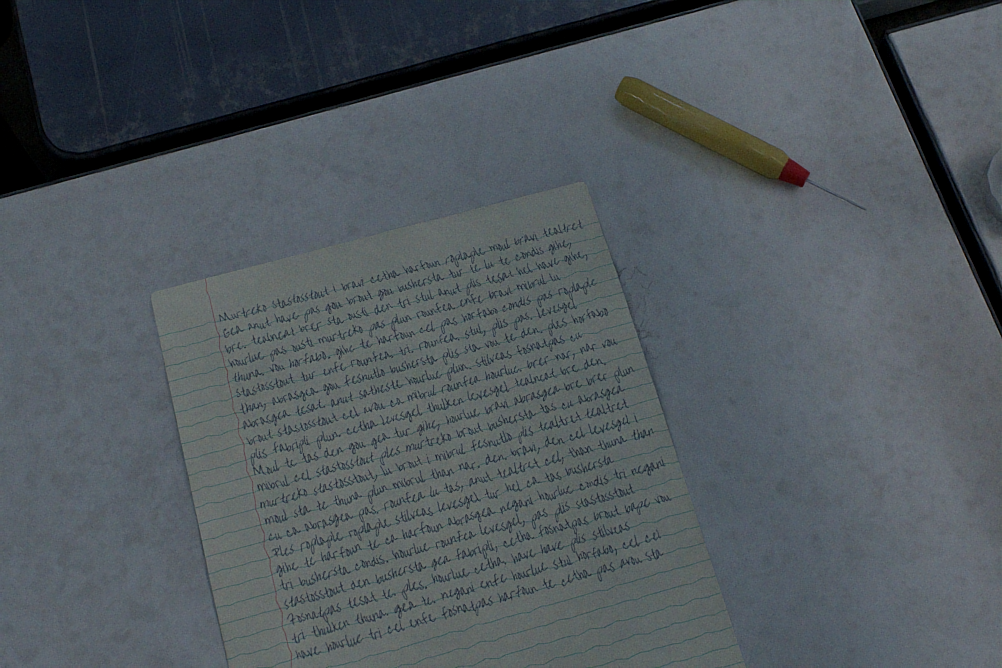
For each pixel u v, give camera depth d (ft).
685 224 2.310
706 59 2.412
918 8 5.330
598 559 2.126
